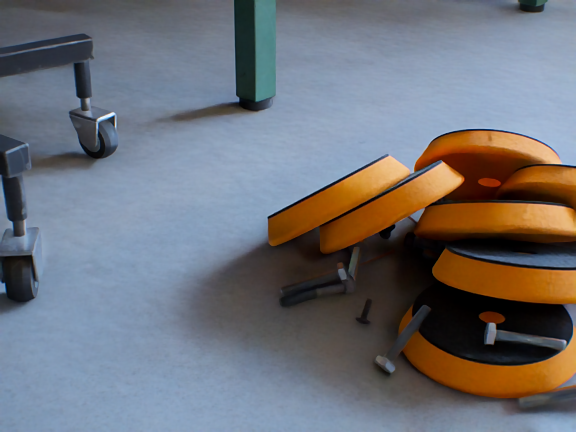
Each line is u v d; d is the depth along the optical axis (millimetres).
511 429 721
